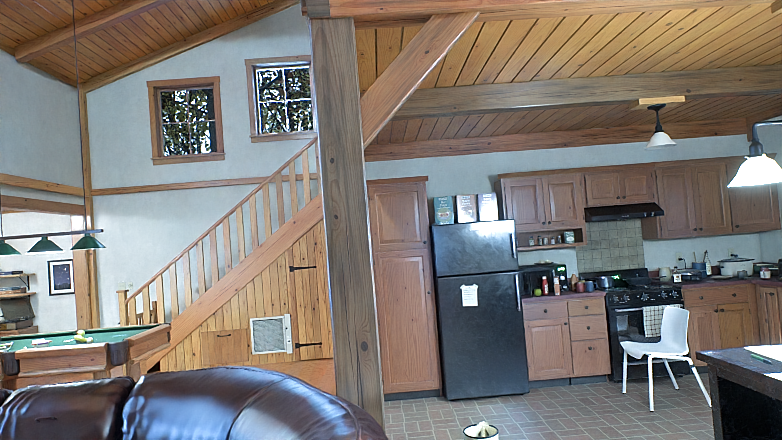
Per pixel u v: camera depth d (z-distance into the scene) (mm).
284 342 6847
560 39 2824
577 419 3978
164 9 6965
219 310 6844
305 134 7927
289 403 1761
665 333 4416
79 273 7640
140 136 7872
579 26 2662
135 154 7861
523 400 4526
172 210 7848
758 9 2624
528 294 5032
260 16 7916
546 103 3555
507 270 4634
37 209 6624
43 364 4670
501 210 5190
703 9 2570
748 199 5160
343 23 1938
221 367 2327
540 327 4784
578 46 2956
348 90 1930
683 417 3851
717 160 5168
